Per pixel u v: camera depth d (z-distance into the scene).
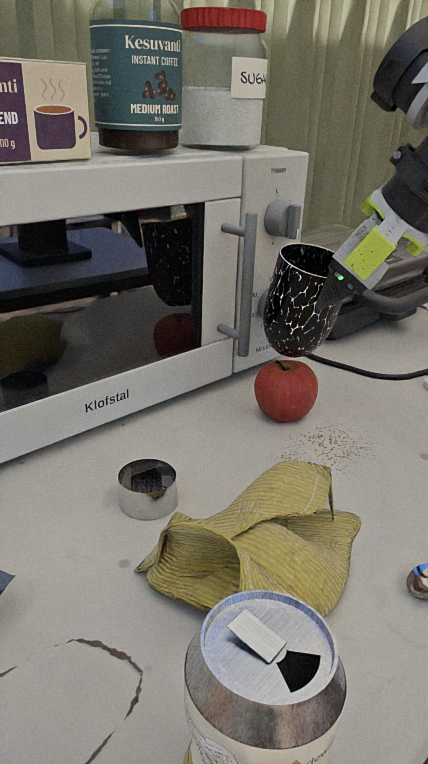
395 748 0.313
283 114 1.332
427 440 0.595
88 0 0.954
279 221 0.611
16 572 0.416
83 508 0.481
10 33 0.892
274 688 0.215
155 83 0.495
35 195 0.444
